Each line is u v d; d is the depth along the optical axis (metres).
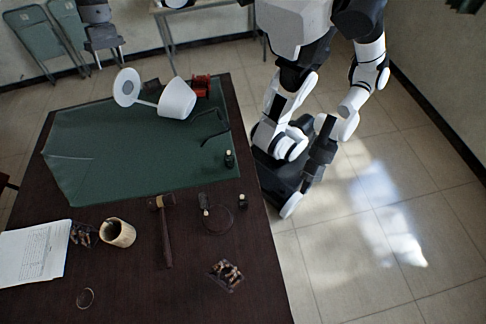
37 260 0.724
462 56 1.481
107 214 0.821
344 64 2.344
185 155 0.939
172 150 0.958
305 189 0.785
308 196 1.582
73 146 1.018
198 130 1.006
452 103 1.638
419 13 1.741
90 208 0.839
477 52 1.375
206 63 2.507
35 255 0.734
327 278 1.289
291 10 0.598
